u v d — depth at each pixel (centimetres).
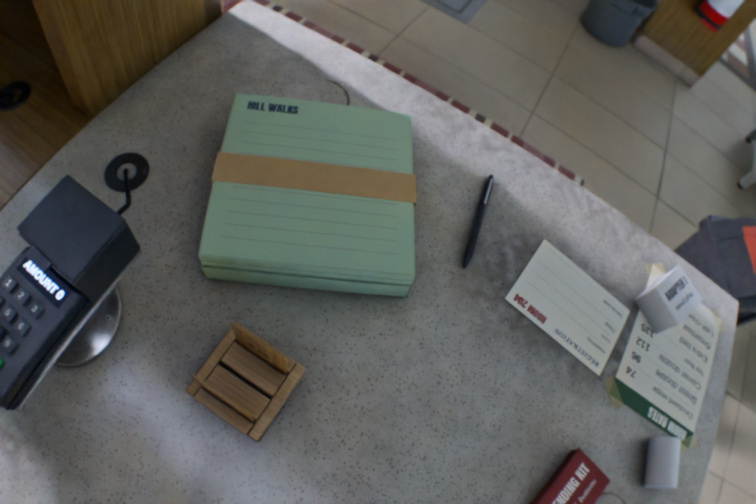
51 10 36.6
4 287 33.4
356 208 47.8
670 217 170.7
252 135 49.2
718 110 217.9
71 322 35.6
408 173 51.0
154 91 55.4
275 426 41.9
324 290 48.8
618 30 204.4
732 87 236.0
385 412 44.6
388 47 176.9
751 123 223.7
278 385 40.6
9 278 33.8
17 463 34.2
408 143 52.9
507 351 49.9
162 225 48.0
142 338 42.6
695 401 51.7
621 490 45.1
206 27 62.0
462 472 43.3
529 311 52.4
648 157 183.3
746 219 109.1
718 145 202.6
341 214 47.2
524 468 44.5
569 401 48.7
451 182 58.1
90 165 49.1
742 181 188.3
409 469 42.5
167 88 56.0
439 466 43.2
